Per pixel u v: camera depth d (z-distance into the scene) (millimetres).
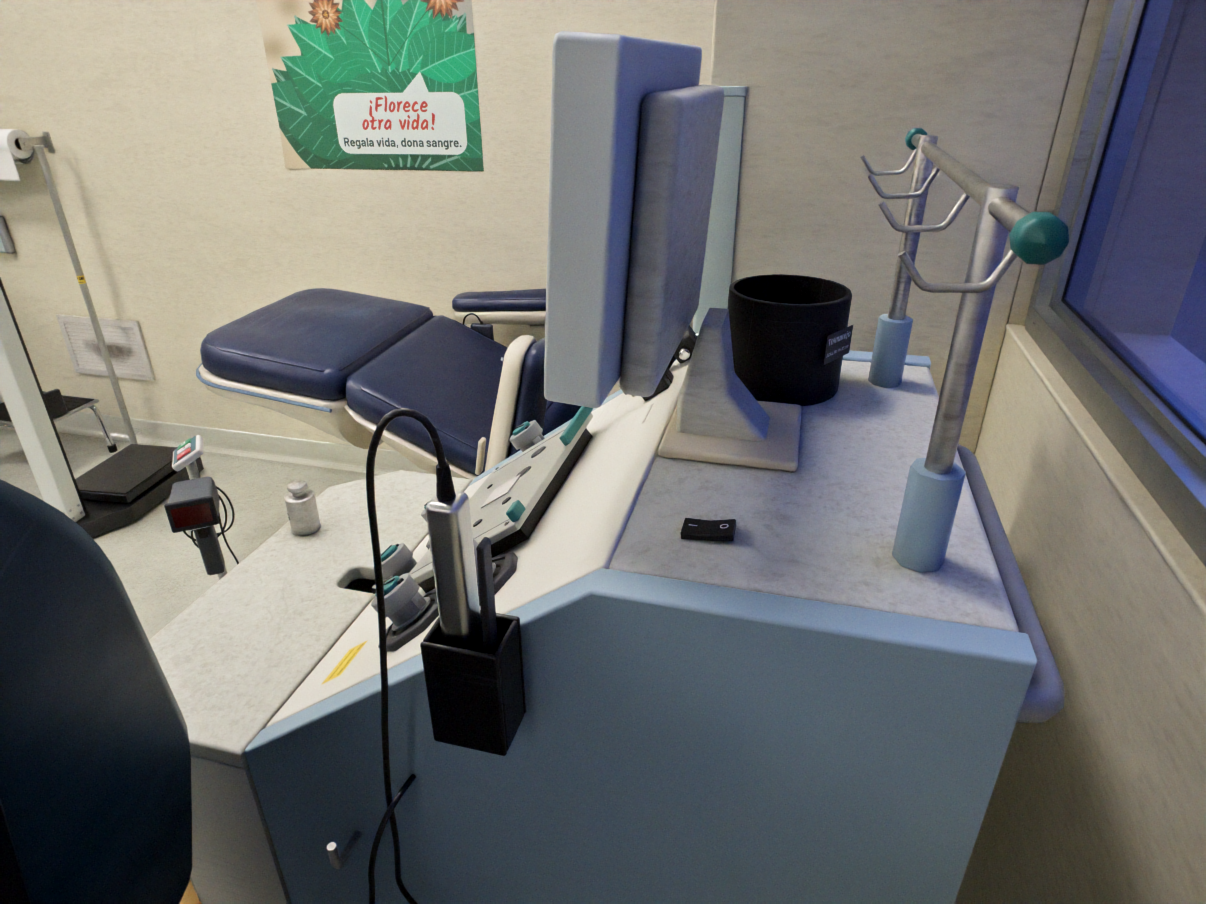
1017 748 832
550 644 522
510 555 647
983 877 894
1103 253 994
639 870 607
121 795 558
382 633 510
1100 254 995
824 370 748
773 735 505
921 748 477
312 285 2695
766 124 1031
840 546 538
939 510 487
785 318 718
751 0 972
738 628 473
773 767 518
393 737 614
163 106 2537
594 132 440
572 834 609
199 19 2371
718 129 671
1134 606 608
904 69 961
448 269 2527
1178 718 527
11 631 410
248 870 776
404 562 801
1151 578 587
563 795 590
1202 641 510
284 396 1859
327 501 1082
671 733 529
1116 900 583
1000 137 967
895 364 789
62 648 450
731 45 1000
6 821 443
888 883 539
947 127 977
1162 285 992
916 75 961
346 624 842
